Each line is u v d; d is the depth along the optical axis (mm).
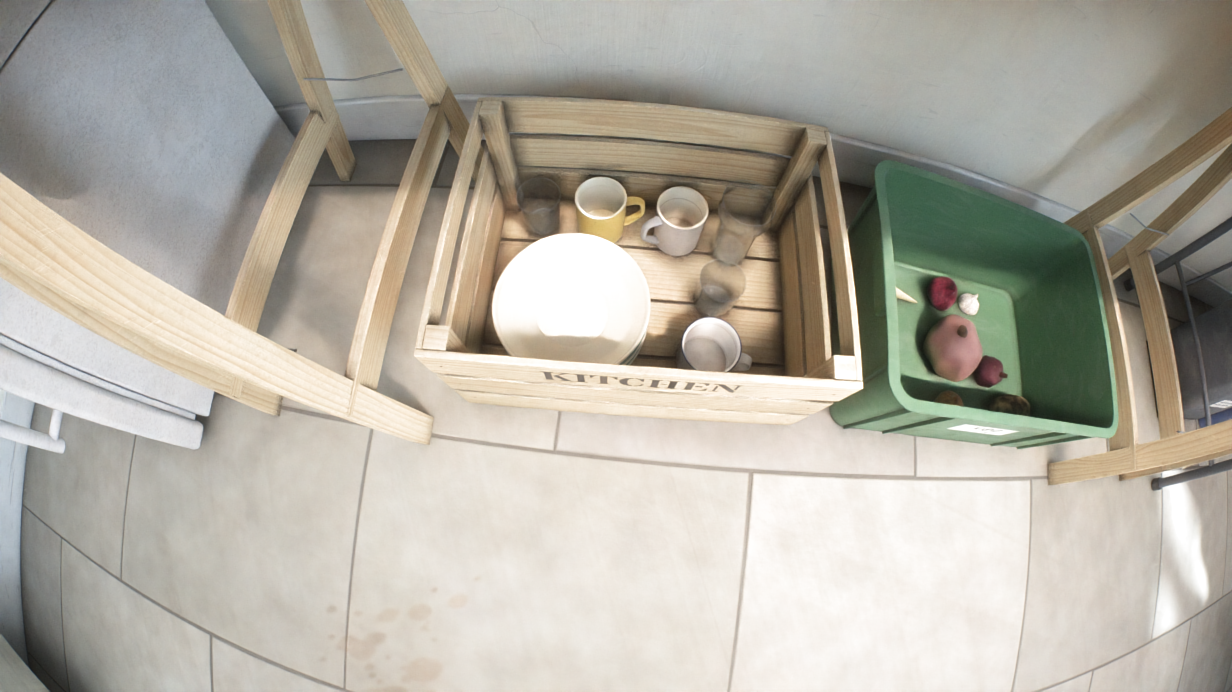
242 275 601
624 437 764
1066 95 558
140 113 449
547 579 696
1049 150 690
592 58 734
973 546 710
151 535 664
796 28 621
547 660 656
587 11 643
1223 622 563
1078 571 682
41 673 479
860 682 642
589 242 738
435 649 653
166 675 575
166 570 647
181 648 601
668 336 803
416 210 682
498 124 652
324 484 725
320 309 817
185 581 646
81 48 297
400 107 839
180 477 707
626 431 767
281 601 657
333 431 753
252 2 568
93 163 386
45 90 263
